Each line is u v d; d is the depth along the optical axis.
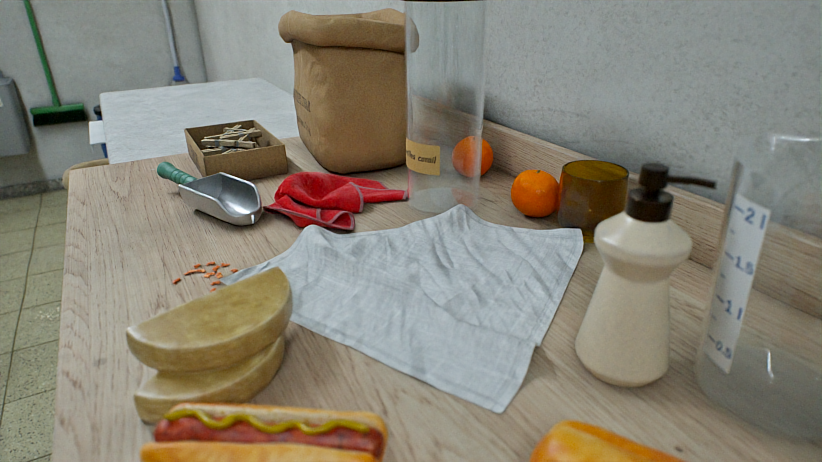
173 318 0.435
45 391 1.737
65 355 0.486
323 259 0.606
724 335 0.395
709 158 0.609
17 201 3.211
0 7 2.924
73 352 0.490
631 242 0.388
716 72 0.581
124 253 0.662
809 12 0.493
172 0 3.288
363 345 0.489
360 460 0.322
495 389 0.436
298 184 0.745
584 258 0.632
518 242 0.669
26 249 2.644
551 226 0.712
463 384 0.442
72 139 3.312
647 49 0.648
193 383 0.411
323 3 1.509
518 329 0.508
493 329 0.508
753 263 0.359
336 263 0.588
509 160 0.880
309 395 0.435
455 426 0.403
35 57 3.076
